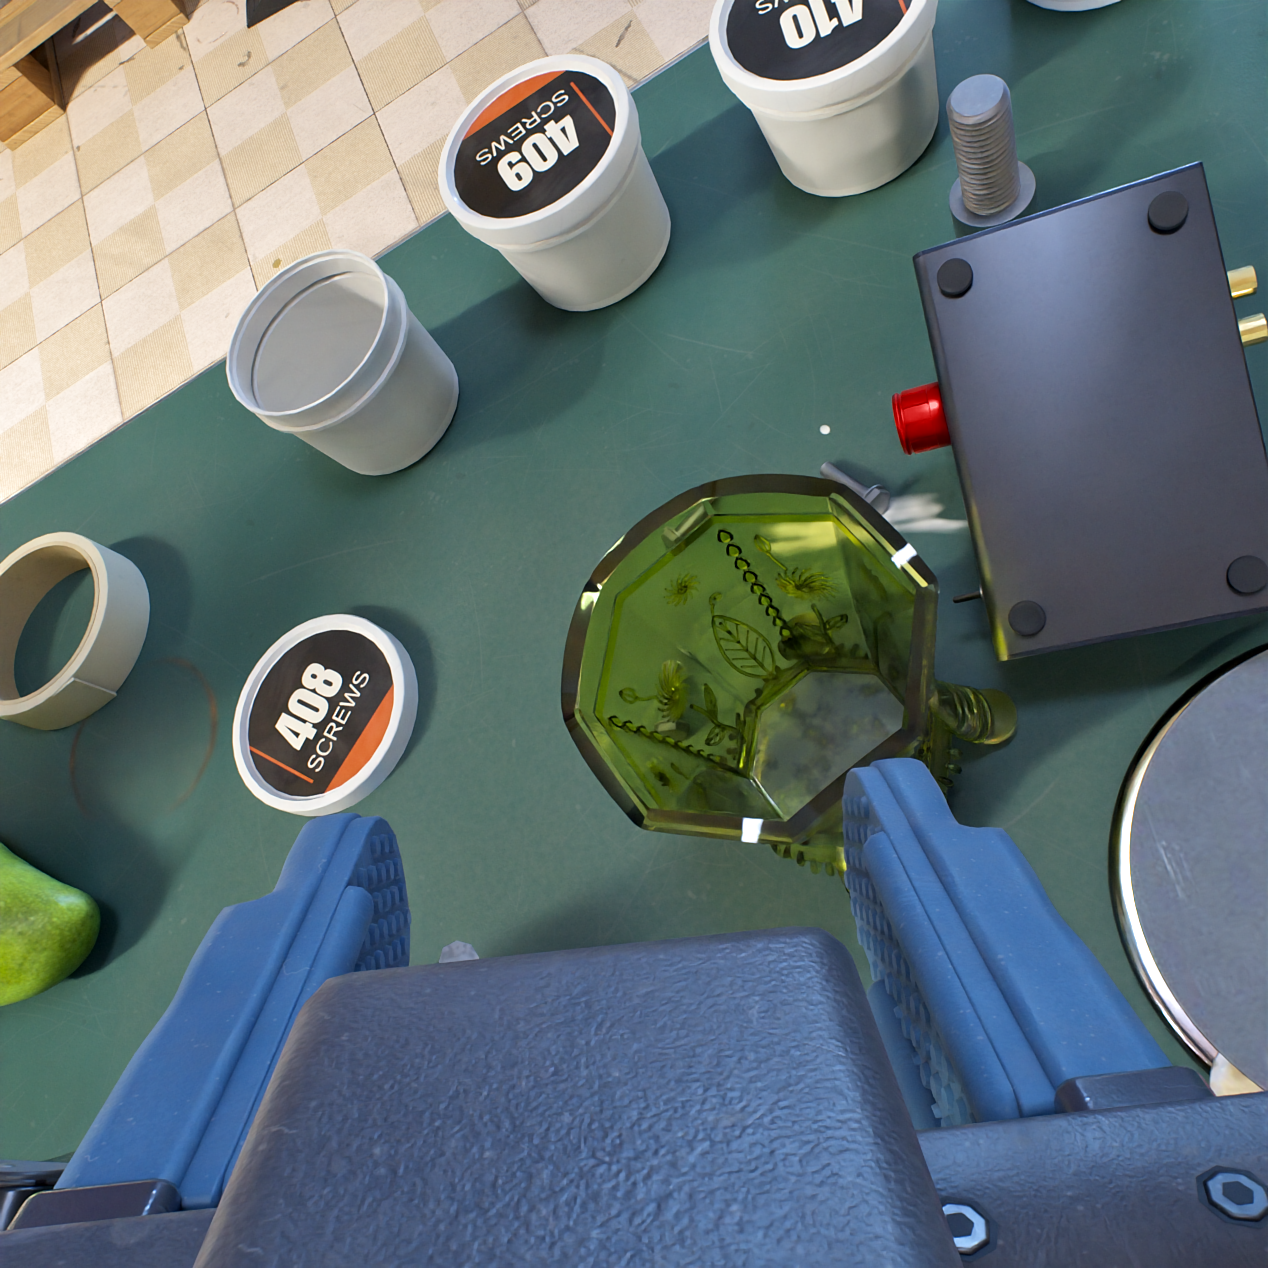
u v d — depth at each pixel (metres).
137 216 2.027
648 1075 0.052
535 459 0.450
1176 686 0.330
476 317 0.490
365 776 0.416
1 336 2.057
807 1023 0.054
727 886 0.360
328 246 1.799
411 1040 0.056
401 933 0.158
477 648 0.429
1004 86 0.348
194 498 0.518
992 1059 0.096
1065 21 0.428
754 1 0.404
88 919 0.430
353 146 1.864
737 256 0.448
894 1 0.379
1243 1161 0.071
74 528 0.542
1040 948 0.109
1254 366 0.355
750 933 0.062
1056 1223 0.067
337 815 0.150
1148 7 0.416
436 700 0.428
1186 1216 0.067
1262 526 0.291
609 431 0.441
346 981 0.061
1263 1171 0.070
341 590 0.465
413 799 0.416
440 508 0.460
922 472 0.385
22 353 2.014
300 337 0.474
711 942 0.062
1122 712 0.334
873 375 0.405
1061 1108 0.089
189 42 2.164
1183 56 0.403
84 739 0.491
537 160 0.418
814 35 0.387
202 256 1.914
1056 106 0.416
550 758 0.401
